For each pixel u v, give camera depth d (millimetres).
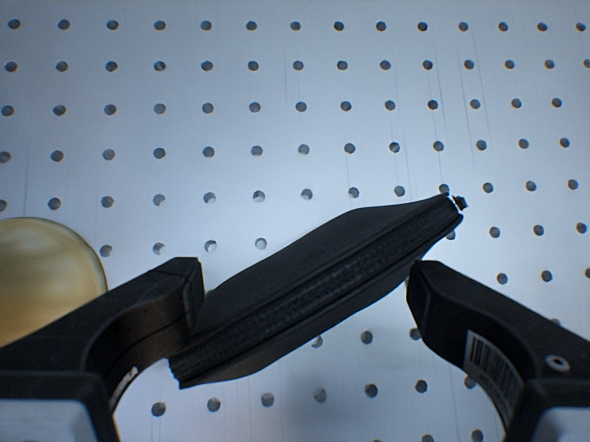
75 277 165
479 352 103
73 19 200
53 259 161
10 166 184
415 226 118
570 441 56
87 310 98
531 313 99
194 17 206
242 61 204
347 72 208
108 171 187
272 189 193
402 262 111
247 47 206
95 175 186
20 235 163
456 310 105
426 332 117
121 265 180
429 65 217
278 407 174
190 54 202
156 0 206
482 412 181
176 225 185
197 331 122
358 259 109
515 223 200
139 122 193
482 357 102
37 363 79
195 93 199
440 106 209
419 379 182
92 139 189
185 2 208
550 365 78
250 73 203
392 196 197
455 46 217
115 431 70
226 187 191
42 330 90
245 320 108
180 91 198
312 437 173
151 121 194
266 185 193
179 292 111
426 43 216
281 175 194
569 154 211
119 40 200
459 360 109
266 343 106
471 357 105
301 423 174
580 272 199
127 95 195
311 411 175
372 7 217
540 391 62
